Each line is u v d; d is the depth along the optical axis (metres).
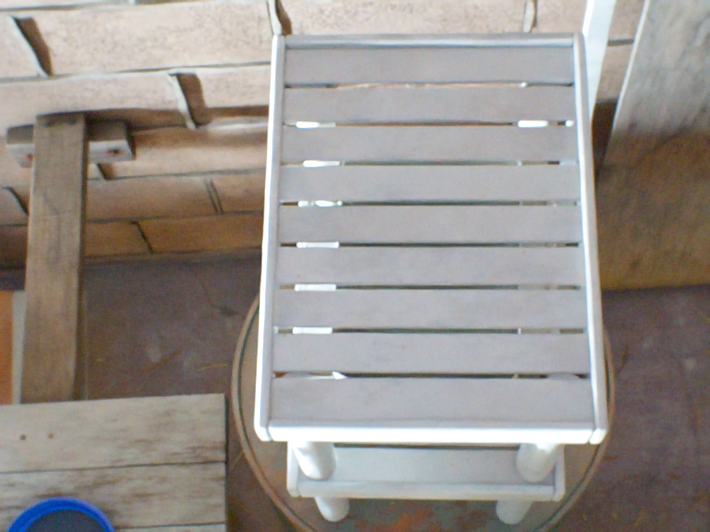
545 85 1.216
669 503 2.587
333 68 1.224
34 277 2.027
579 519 2.583
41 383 1.960
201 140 2.267
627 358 2.704
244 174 2.395
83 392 2.641
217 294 2.803
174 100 2.120
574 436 1.086
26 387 1.959
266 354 1.110
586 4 1.891
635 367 2.696
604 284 2.734
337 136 1.197
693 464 2.614
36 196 2.081
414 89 1.212
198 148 2.297
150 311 2.796
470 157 1.182
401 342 1.118
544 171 1.173
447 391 1.099
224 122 2.204
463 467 1.387
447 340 1.117
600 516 2.583
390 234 1.157
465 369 1.106
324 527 1.678
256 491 2.636
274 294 1.137
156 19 1.878
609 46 1.998
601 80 2.119
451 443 1.398
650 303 2.748
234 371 1.756
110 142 2.169
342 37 1.226
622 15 1.925
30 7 1.829
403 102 1.207
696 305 2.741
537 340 1.113
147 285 2.819
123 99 2.108
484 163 1.337
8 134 2.172
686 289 2.756
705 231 2.516
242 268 2.823
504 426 1.076
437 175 1.177
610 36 1.983
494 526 1.668
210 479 1.852
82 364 2.665
